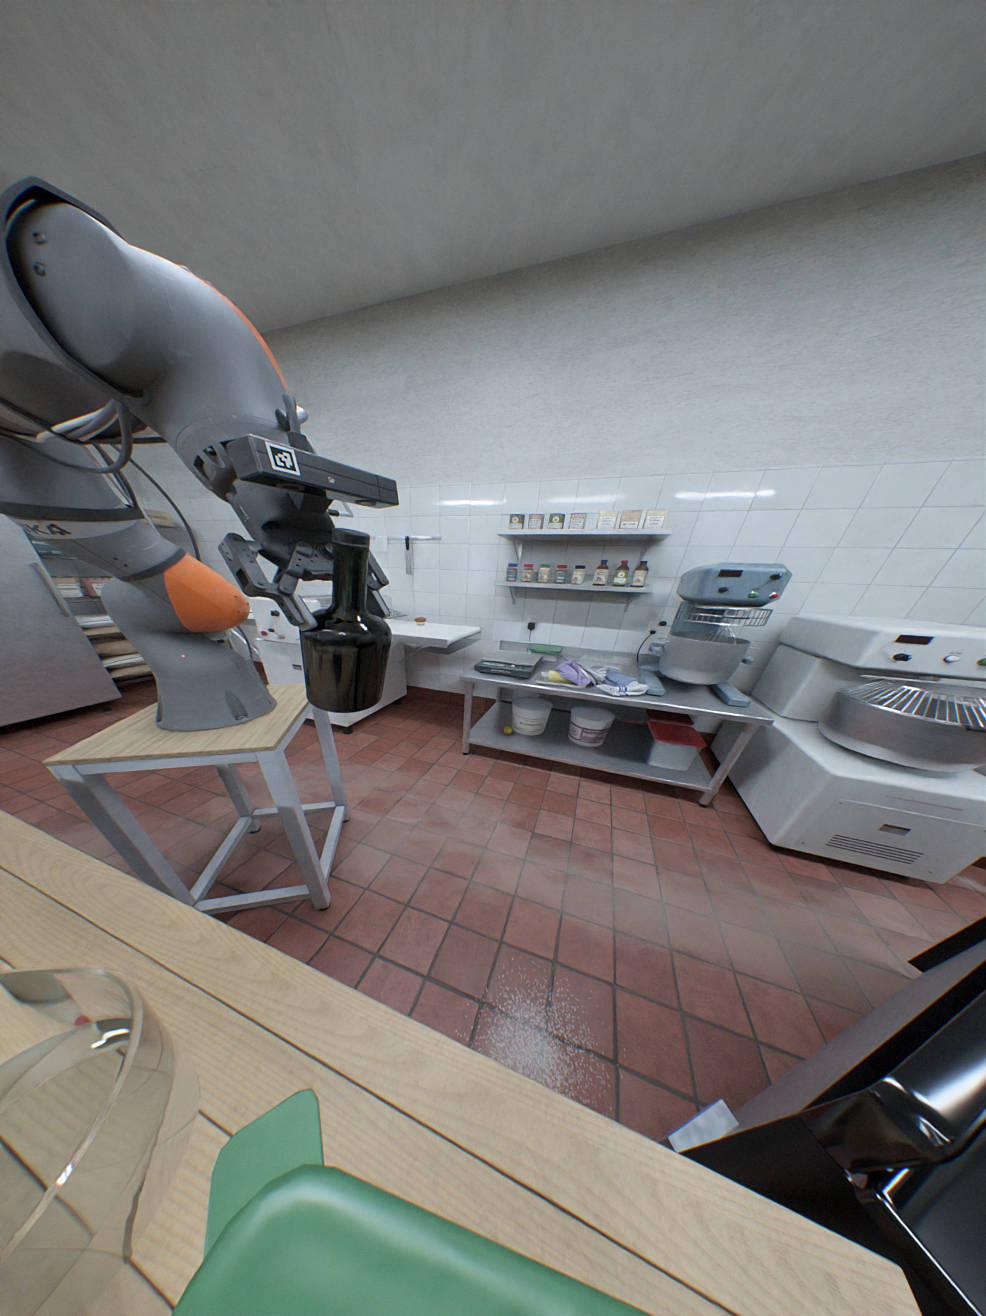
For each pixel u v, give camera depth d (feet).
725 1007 2.661
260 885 3.521
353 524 7.206
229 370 0.767
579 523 5.279
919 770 3.618
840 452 4.376
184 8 2.548
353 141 3.292
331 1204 0.308
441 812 4.721
